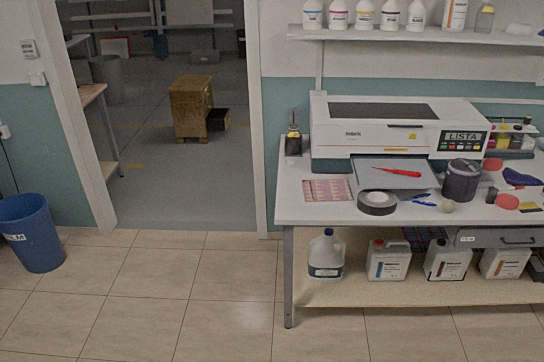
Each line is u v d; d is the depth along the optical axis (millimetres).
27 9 1906
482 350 1938
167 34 6797
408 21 1725
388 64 2022
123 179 3452
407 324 2110
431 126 1725
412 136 1756
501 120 2173
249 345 2024
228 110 4072
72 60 7045
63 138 2354
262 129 2264
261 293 2335
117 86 4884
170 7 6331
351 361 1926
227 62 6527
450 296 2053
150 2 6266
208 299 2299
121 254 2634
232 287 2379
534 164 1951
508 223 1585
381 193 1681
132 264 2552
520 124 2004
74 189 2580
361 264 2286
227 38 6811
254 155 2366
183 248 2684
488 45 1933
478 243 1684
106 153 3873
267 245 2700
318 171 1885
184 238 2773
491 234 1651
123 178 3466
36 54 2026
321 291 2118
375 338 2041
